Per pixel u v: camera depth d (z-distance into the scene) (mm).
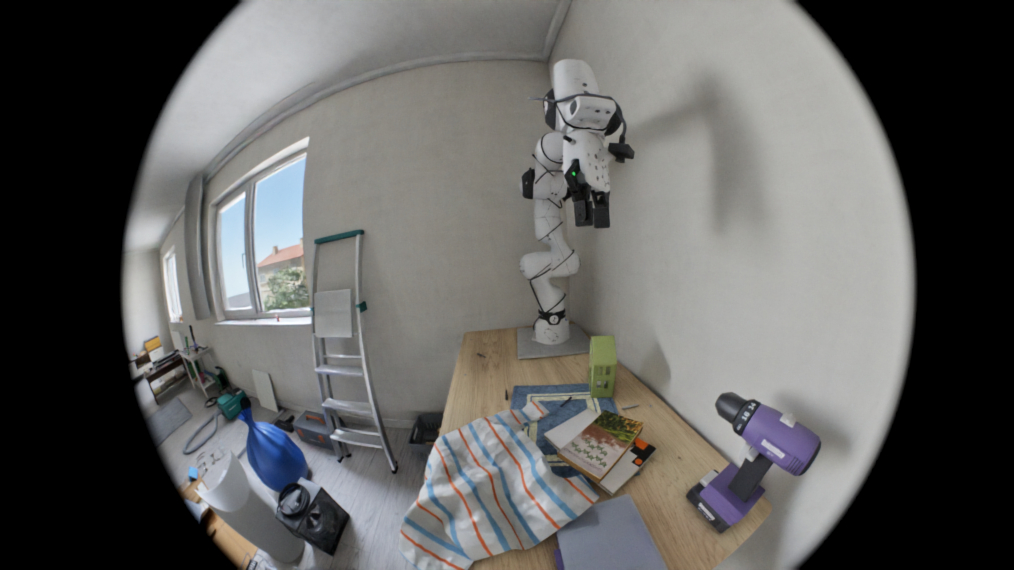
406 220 1119
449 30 685
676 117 346
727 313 319
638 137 508
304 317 1190
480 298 1247
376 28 492
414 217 1123
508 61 1000
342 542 334
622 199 667
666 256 502
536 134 1126
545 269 887
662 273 525
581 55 635
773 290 211
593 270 964
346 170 1001
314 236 1035
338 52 532
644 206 562
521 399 590
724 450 259
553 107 358
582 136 305
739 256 283
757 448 120
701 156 320
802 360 139
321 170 964
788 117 95
